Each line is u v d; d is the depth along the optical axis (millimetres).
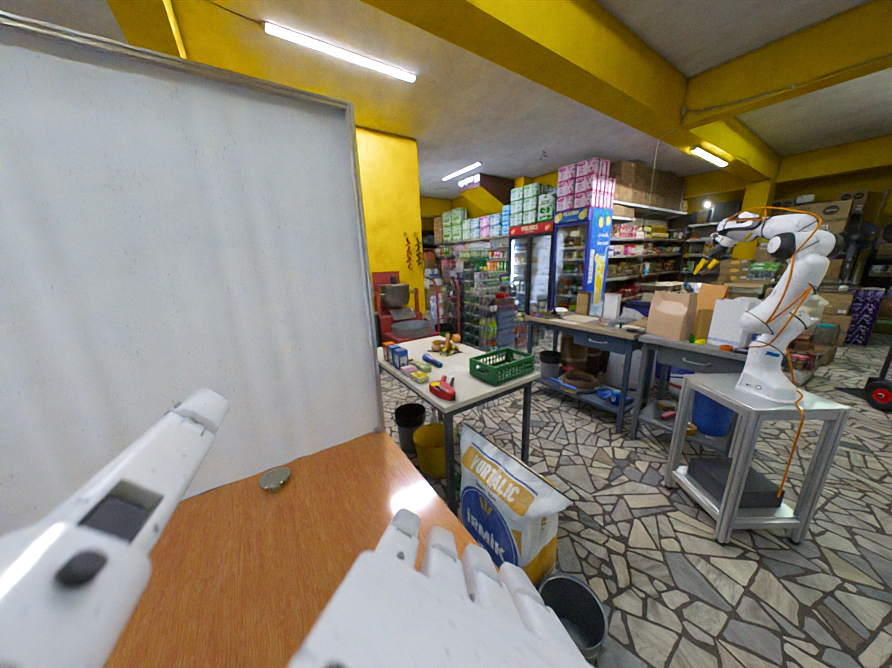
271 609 544
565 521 1540
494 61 1841
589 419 2491
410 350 2048
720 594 1190
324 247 885
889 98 3250
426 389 1420
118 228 645
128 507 52
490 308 3914
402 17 1486
